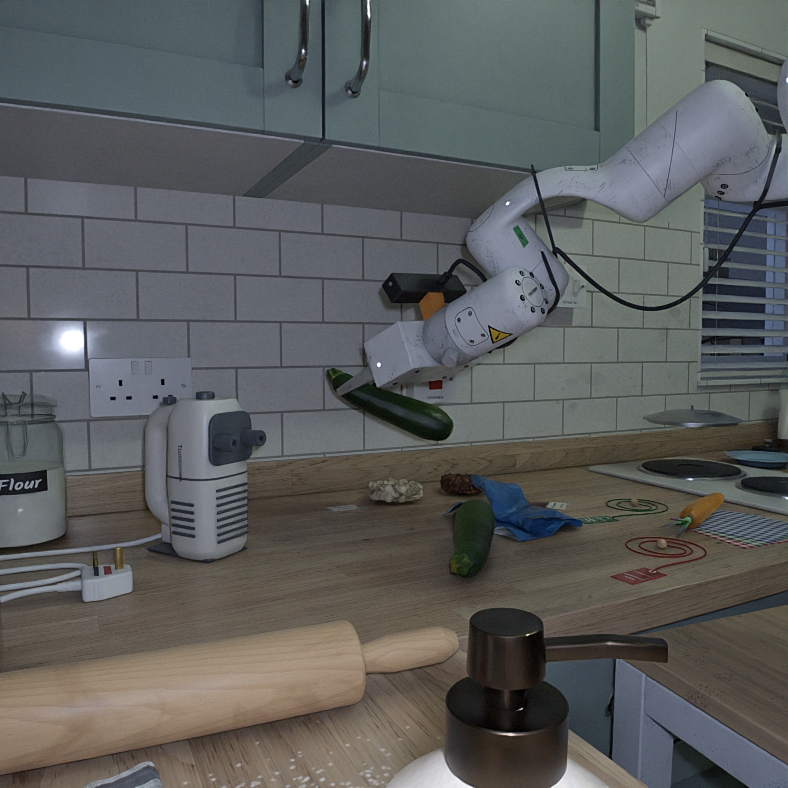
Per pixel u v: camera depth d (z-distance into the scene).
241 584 0.697
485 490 0.988
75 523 0.940
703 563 0.756
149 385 0.997
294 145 0.806
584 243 1.392
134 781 0.360
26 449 0.795
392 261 1.200
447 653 0.480
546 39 0.929
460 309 0.789
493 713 0.163
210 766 0.387
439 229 1.238
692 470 1.249
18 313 0.944
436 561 0.773
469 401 1.290
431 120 0.848
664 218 1.490
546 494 1.130
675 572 0.727
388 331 0.832
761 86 1.710
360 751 0.403
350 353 1.175
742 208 1.959
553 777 0.158
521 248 0.784
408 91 0.840
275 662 0.421
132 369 0.981
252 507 1.042
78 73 0.667
